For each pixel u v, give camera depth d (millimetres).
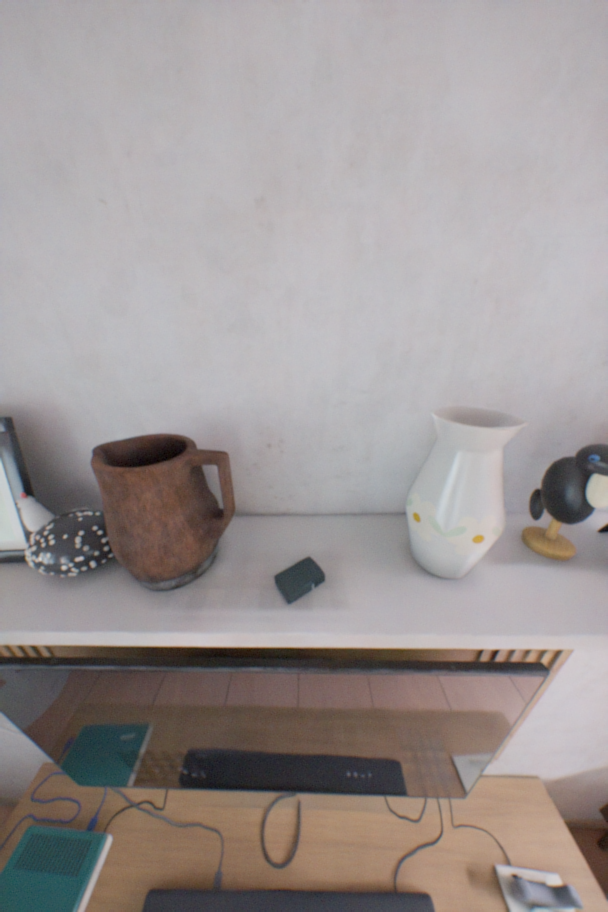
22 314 316
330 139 245
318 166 253
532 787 826
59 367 342
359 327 311
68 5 216
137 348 329
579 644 247
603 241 270
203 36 221
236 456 389
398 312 303
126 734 488
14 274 299
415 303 299
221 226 275
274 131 244
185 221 274
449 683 381
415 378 334
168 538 269
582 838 1004
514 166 249
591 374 325
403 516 413
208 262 288
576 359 319
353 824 777
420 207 263
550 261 279
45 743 517
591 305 294
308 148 248
